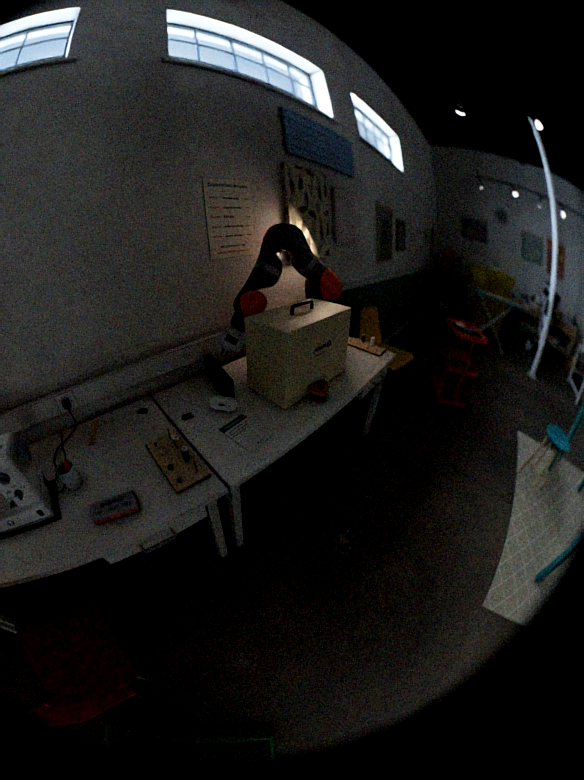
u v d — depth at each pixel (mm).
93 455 842
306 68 988
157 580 947
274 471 1564
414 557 794
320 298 1387
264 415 984
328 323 983
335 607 710
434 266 4233
